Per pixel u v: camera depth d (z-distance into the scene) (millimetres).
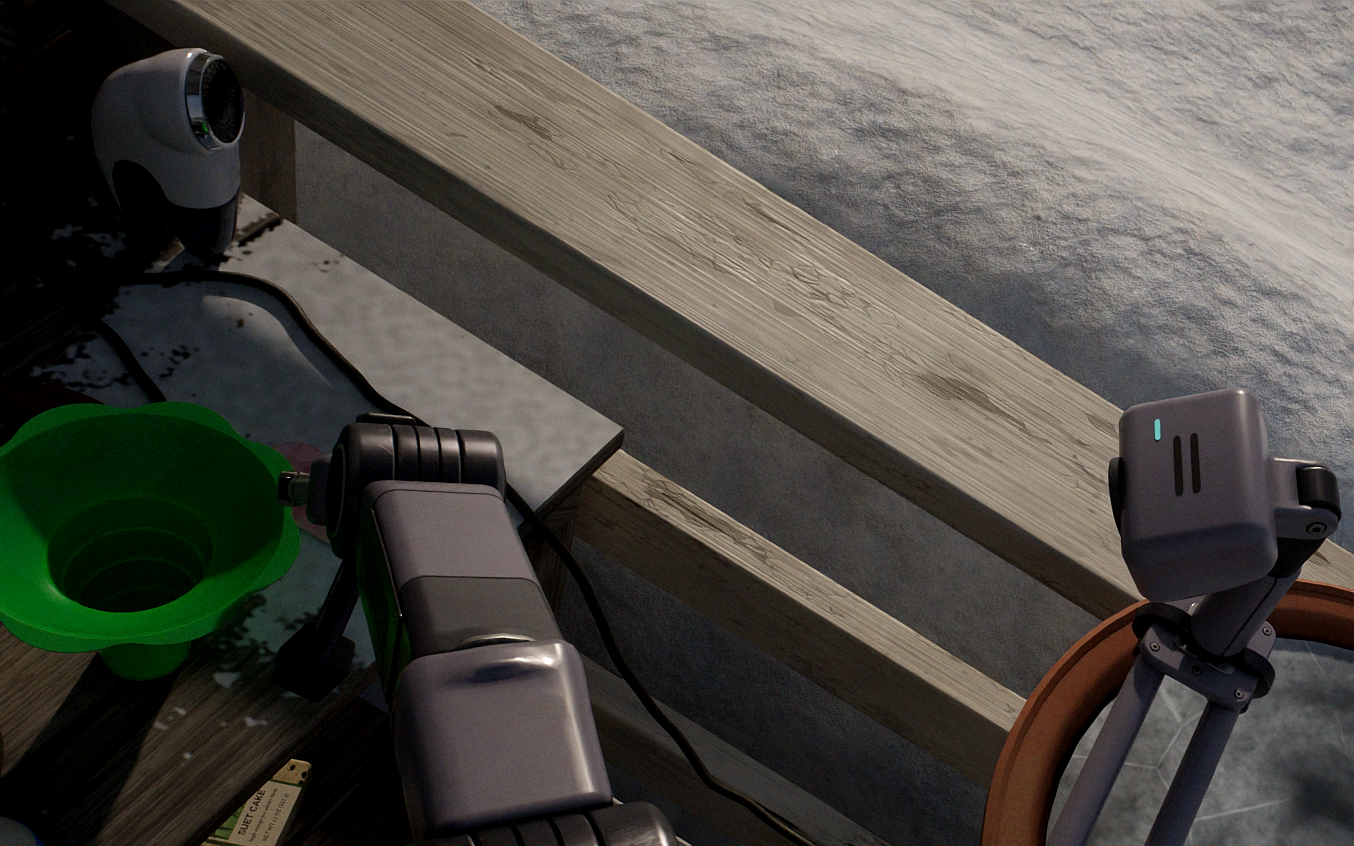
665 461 1636
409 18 1113
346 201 1629
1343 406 1669
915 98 1772
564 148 1100
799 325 1089
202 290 1088
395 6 1115
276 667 749
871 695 1339
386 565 611
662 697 1700
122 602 932
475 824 505
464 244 1638
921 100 1772
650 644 1679
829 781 1693
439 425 1098
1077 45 2301
